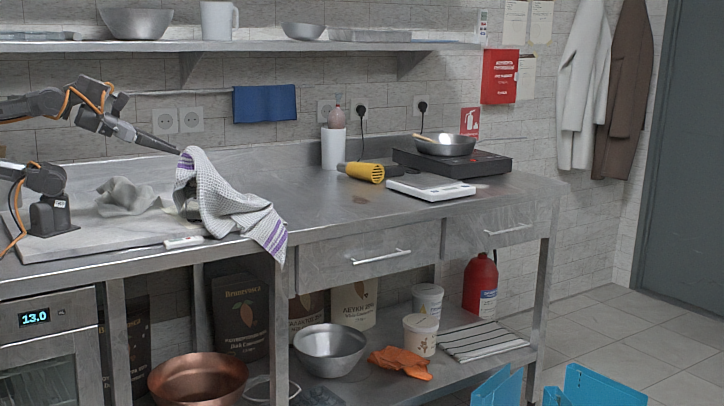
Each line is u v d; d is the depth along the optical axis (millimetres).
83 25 1986
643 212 3690
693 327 3342
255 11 2284
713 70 3323
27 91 1941
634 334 3251
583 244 3672
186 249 1582
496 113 3056
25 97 1512
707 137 3389
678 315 3479
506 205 2186
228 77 2283
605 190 3674
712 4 3282
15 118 1563
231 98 2307
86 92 1548
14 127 1943
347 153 2606
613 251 3855
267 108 2333
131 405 1623
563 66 3189
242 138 2365
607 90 3318
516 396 2321
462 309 2878
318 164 2541
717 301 3458
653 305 3599
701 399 2688
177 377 2155
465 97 2925
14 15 1878
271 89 2321
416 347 2444
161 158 2189
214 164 2300
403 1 2622
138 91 2071
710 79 3341
